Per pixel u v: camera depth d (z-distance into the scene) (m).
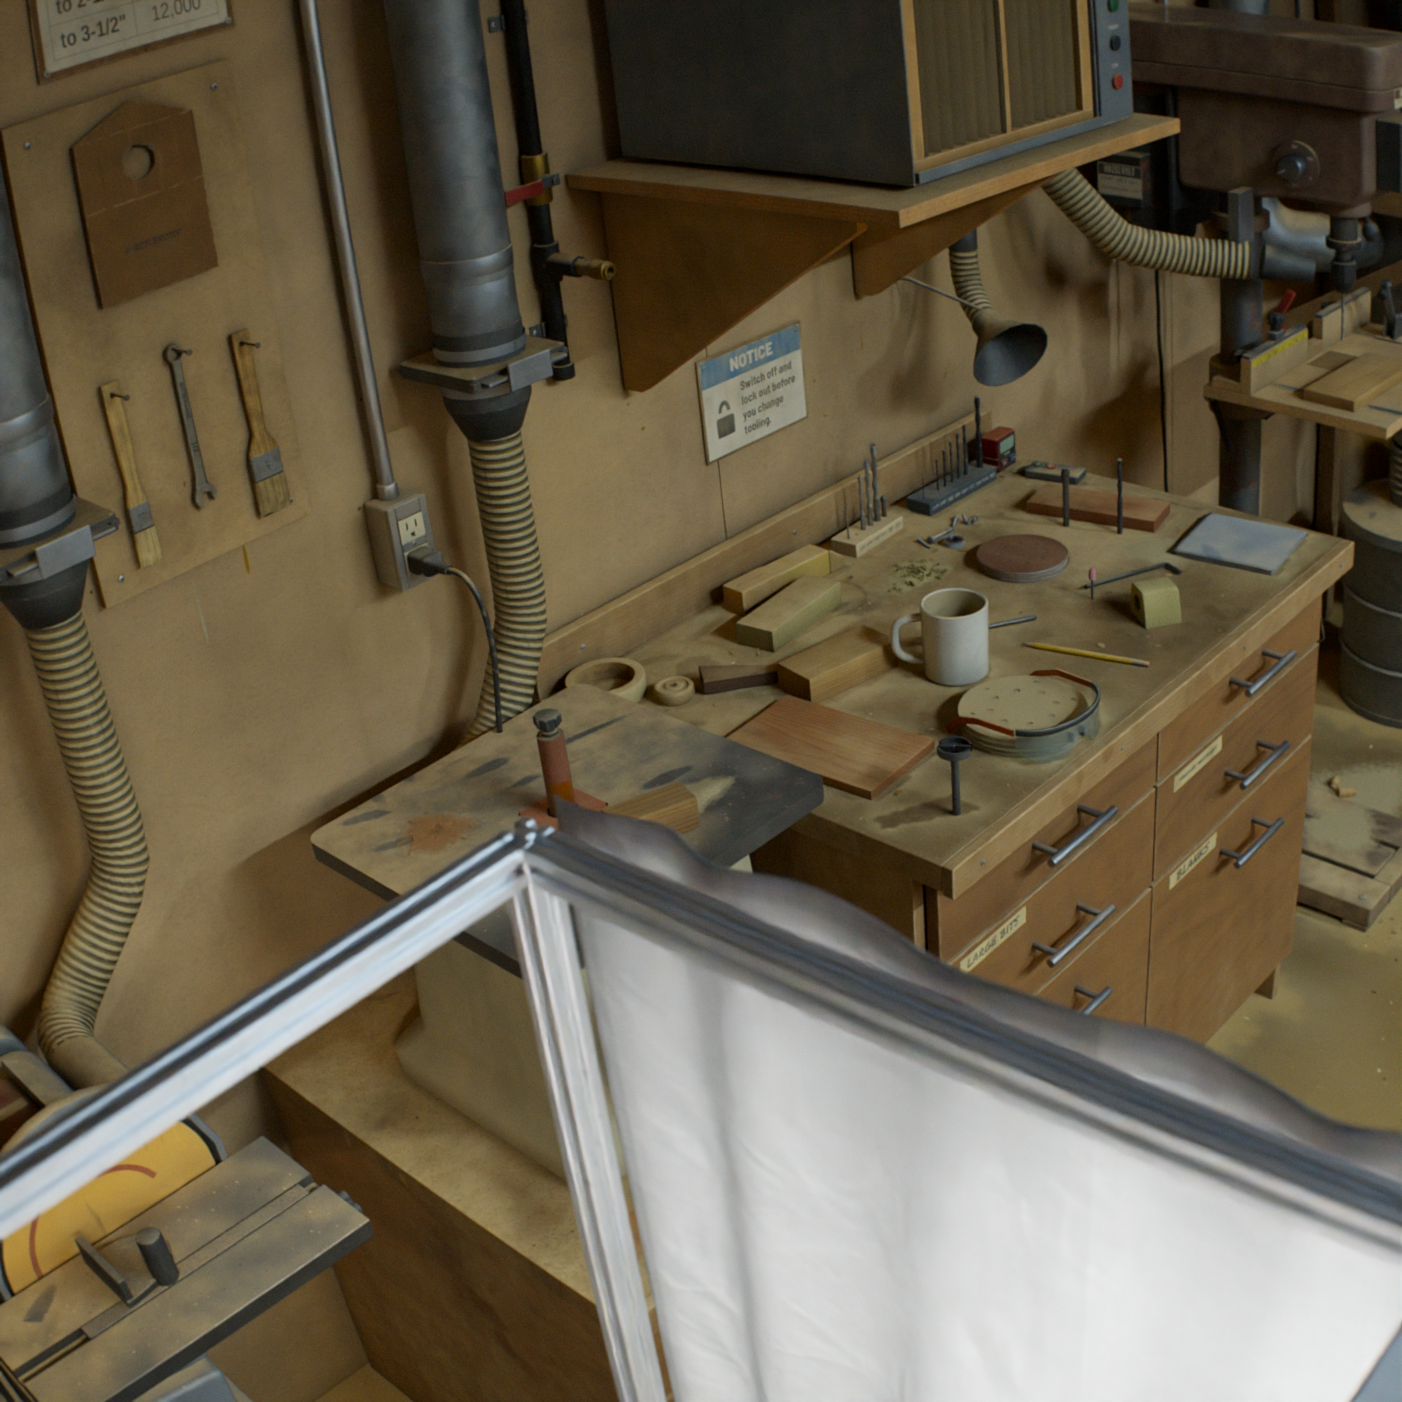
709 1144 0.876
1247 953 2.678
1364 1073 2.698
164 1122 0.648
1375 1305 0.602
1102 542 2.492
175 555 1.788
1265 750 2.496
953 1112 0.705
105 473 1.695
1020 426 2.916
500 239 1.837
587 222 2.093
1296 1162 0.561
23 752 1.725
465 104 1.745
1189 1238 0.664
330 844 1.848
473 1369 2.058
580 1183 0.883
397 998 2.150
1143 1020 2.444
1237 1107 0.611
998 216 2.707
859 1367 0.879
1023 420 2.917
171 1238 1.396
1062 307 2.912
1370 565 3.461
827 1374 0.896
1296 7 2.934
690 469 2.356
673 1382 1.010
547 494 2.179
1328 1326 0.617
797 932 0.741
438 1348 2.111
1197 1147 0.572
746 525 2.473
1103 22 1.954
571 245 2.085
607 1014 0.857
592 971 0.848
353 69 1.776
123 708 1.806
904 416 2.671
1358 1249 0.541
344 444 1.927
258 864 2.003
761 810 1.833
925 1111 0.720
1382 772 3.445
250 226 1.734
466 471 2.071
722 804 1.849
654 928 0.729
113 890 1.731
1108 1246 0.694
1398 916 3.039
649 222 2.052
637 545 2.323
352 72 1.777
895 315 2.586
